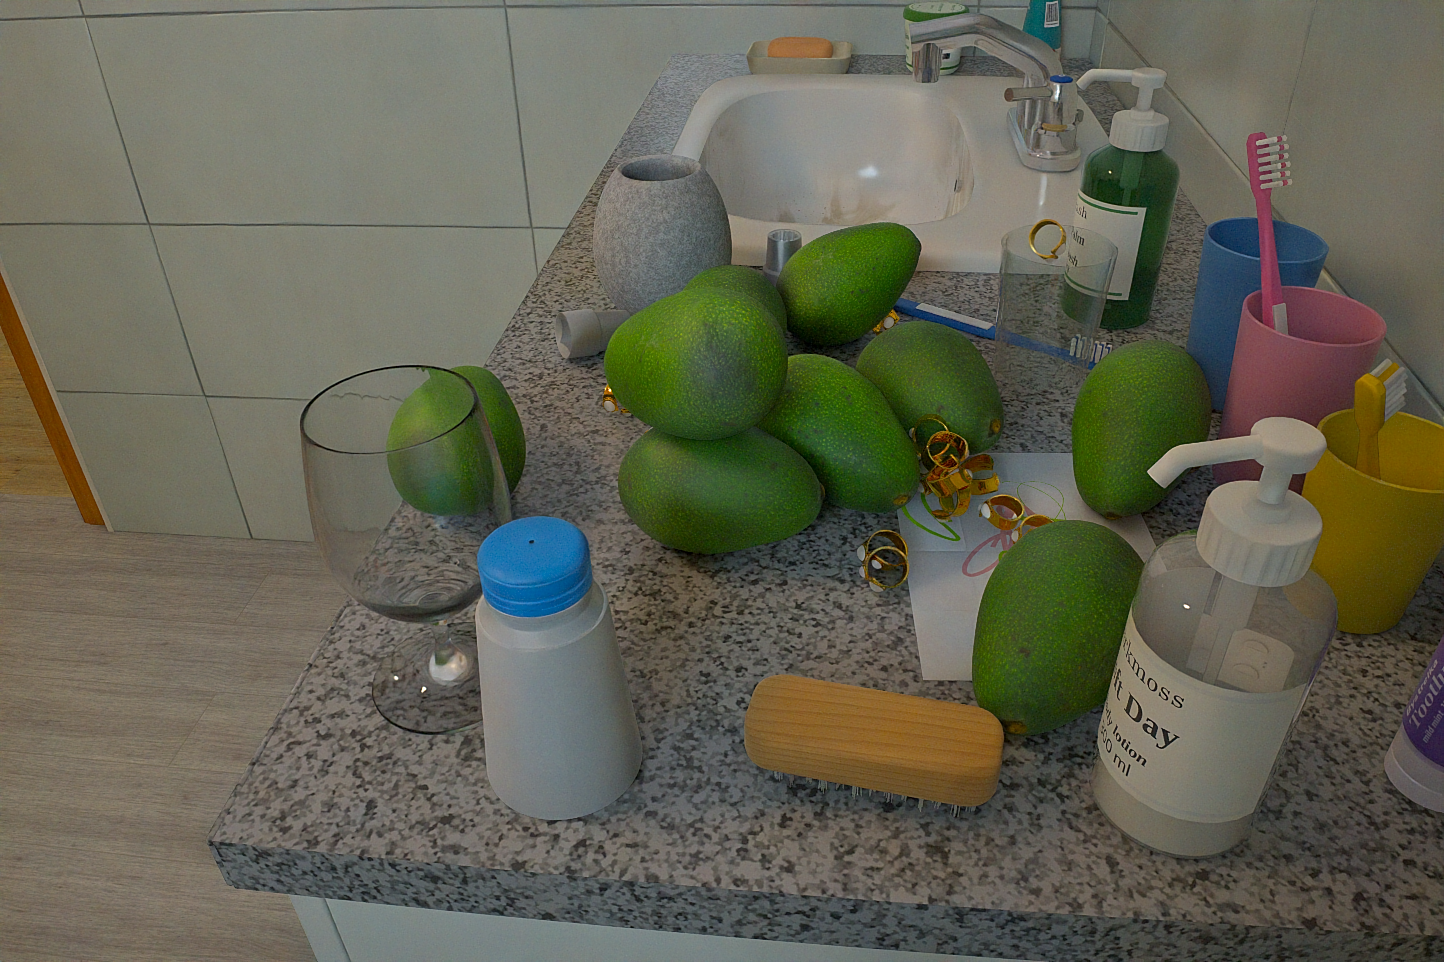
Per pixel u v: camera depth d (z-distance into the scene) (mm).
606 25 1382
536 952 446
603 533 552
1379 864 379
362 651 484
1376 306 590
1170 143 989
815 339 697
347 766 429
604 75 1419
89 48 1468
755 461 496
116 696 1641
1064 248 581
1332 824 394
